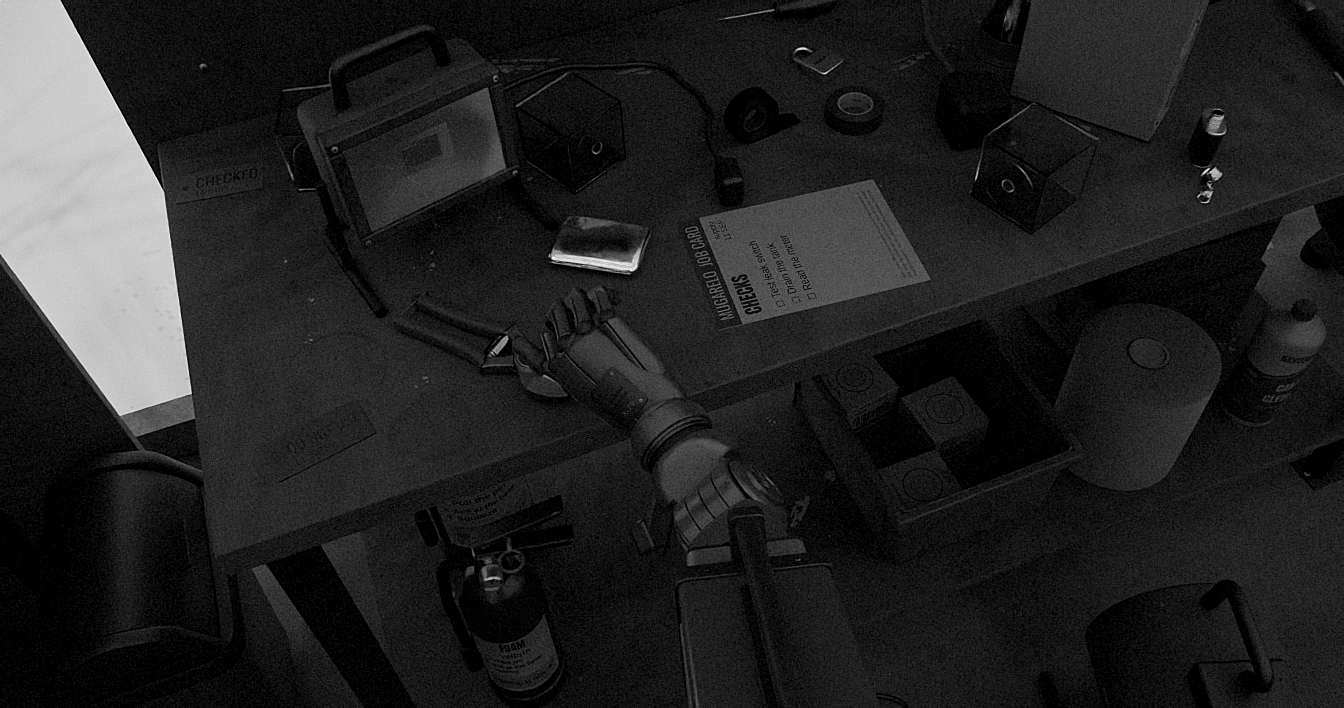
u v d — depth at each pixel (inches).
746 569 24.41
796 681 20.37
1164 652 55.75
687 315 40.86
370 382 39.53
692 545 29.66
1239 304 73.30
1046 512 66.97
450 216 44.74
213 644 53.13
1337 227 75.42
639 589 64.93
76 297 69.89
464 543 63.07
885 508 60.49
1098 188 44.12
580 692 61.16
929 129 46.80
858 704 21.33
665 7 53.29
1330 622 68.76
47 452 57.31
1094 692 66.64
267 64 47.91
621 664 62.08
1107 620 59.00
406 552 67.16
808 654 22.92
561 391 38.35
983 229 42.97
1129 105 44.88
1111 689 57.81
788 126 47.32
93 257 68.29
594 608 64.30
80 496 55.67
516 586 52.66
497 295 41.91
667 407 33.02
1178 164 44.79
